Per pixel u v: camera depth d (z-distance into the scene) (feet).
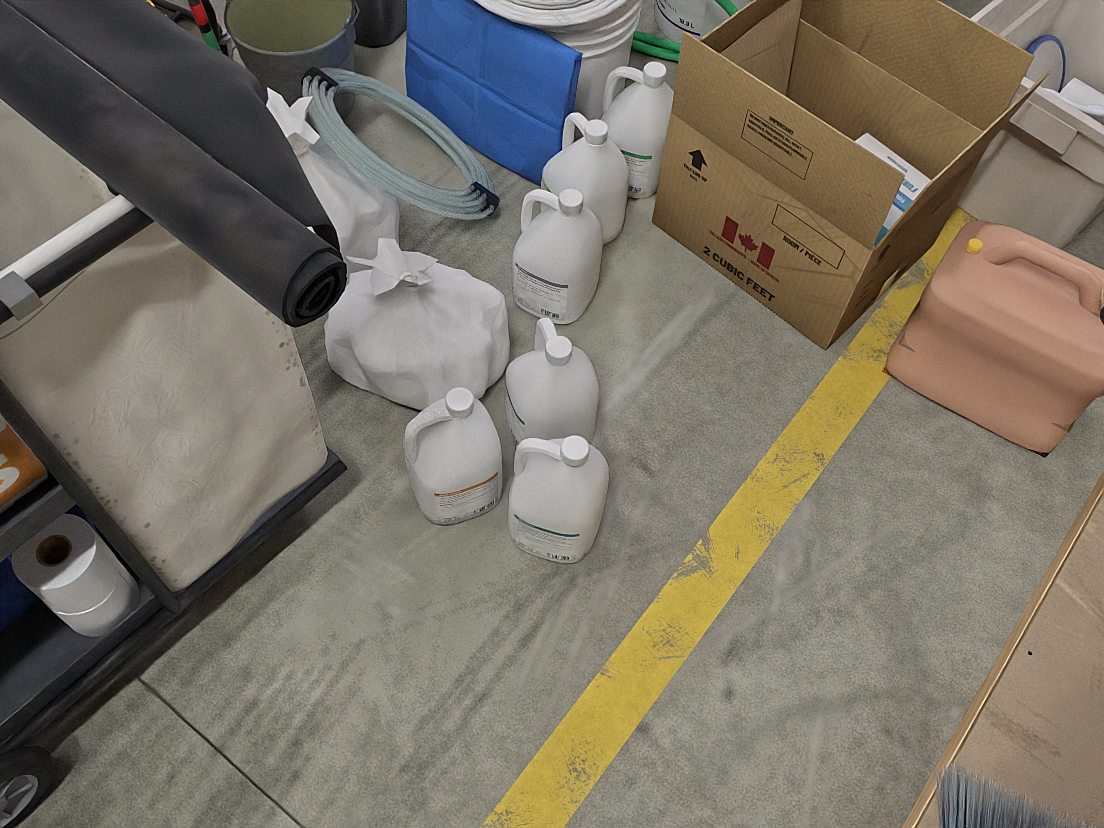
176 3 8.186
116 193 4.988
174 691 5.506
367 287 6.172
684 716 5.520
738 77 5.695
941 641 5.768
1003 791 5.090
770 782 5.364
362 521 6.025
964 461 6.341
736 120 5.934
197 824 5.182
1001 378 6.041
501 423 6.378
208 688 5.519
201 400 4.397
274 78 7.002
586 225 6.192
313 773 5.319
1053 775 5.135
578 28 6.592
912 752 5.461
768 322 6.817
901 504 6.182
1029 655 5.437
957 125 6.408
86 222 3.390
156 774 5.294
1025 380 5.943
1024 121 6.374
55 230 5.355
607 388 6.526
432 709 5.499
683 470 6.253
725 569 5.942
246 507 5.251
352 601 5.783
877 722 5.534
